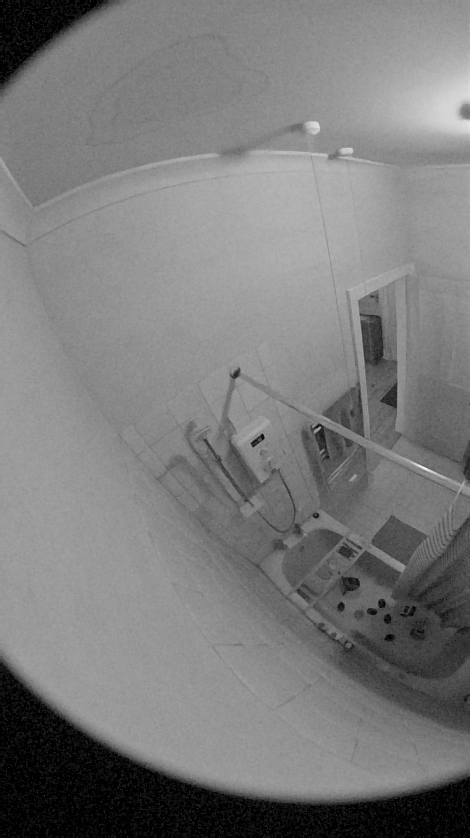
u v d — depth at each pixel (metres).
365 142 0.823
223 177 0.758
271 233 1.002
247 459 1.135
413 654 1.042
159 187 0.607
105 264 0.583
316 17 0.108
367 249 1.505
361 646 0.982
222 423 1.091
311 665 0.413
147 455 0.850
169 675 0.109
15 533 0.084
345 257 1.381
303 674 0.325
